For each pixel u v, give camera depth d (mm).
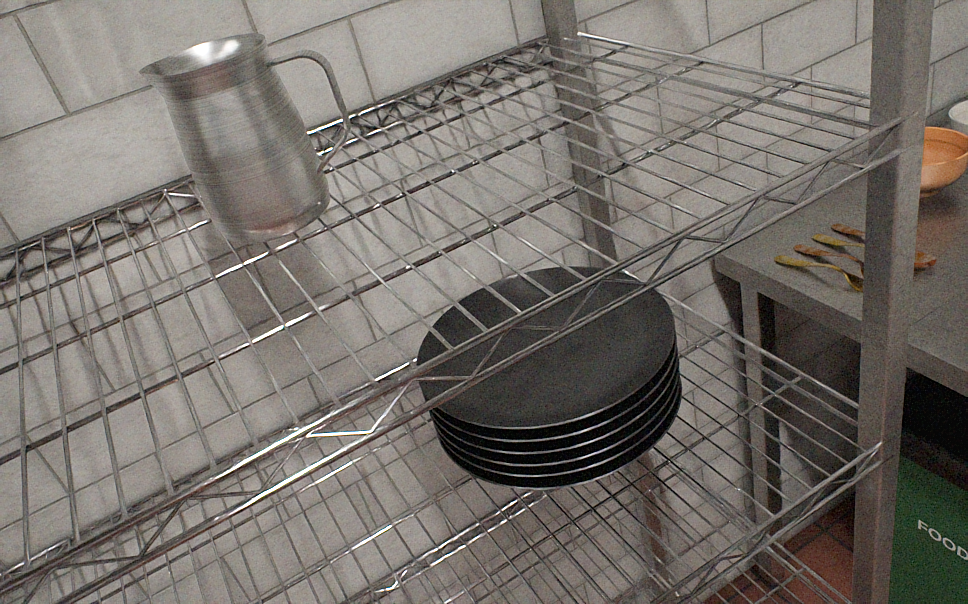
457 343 899
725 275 1339
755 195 553
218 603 1088
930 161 1304
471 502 1253
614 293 905
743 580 1749
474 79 967
